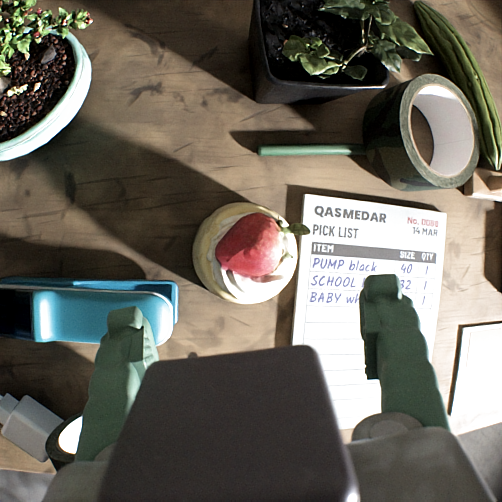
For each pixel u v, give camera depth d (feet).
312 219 1.099
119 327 0.530
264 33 0.818
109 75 0.976
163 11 0.992
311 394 0.183
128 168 1.005
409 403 0.324
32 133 0.808
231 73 1.046
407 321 0.469
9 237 0.946
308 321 1.114
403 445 0.222
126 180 1.006
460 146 1.081
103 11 0.955
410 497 0.182
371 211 1.136
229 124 1.055
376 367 0.464
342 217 1.118
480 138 1.149
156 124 1.013
